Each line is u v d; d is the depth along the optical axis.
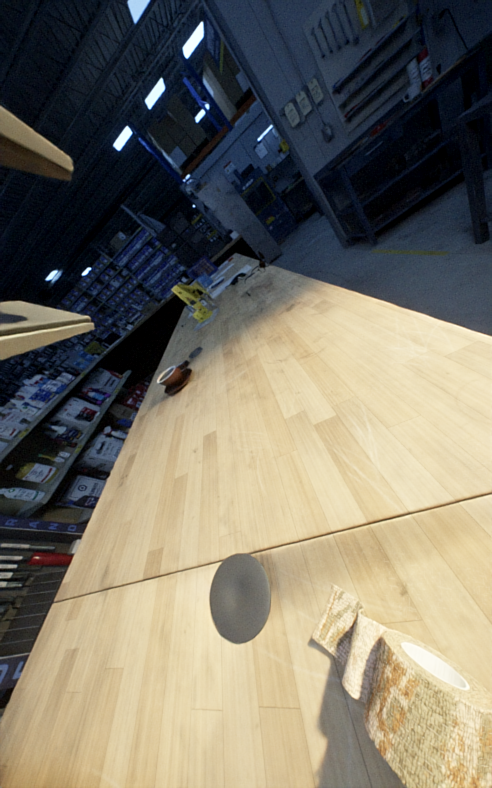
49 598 1.390
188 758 0.201
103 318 6.617
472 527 0.191
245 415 0.493
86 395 2.721
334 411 0.357
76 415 2.304
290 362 0.525
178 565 0.340
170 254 5.635
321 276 2.848
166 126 5.603
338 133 2.222
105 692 0.281
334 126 2.186
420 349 0.337
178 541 0.371
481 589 0.168
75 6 3.518
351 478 0.275
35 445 2.198
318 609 0.214
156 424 0.766
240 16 1.733
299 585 0.235
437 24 1.821
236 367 0.685
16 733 0.317
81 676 0.315
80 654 0.340
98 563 0.458
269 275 1.206
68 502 1.934
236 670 0.221
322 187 2.441
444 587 0.179
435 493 0.219
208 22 1.804
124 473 0.663
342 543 0.237
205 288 2.454
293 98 2.015
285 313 0.735
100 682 0.293
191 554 0.340
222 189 4.180
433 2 1.766
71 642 0.365
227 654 0.233
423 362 0.320
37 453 2.165
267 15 1.741
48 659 0.370
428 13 1.805
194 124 5.416
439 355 0.313
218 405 0.595
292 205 6.351
